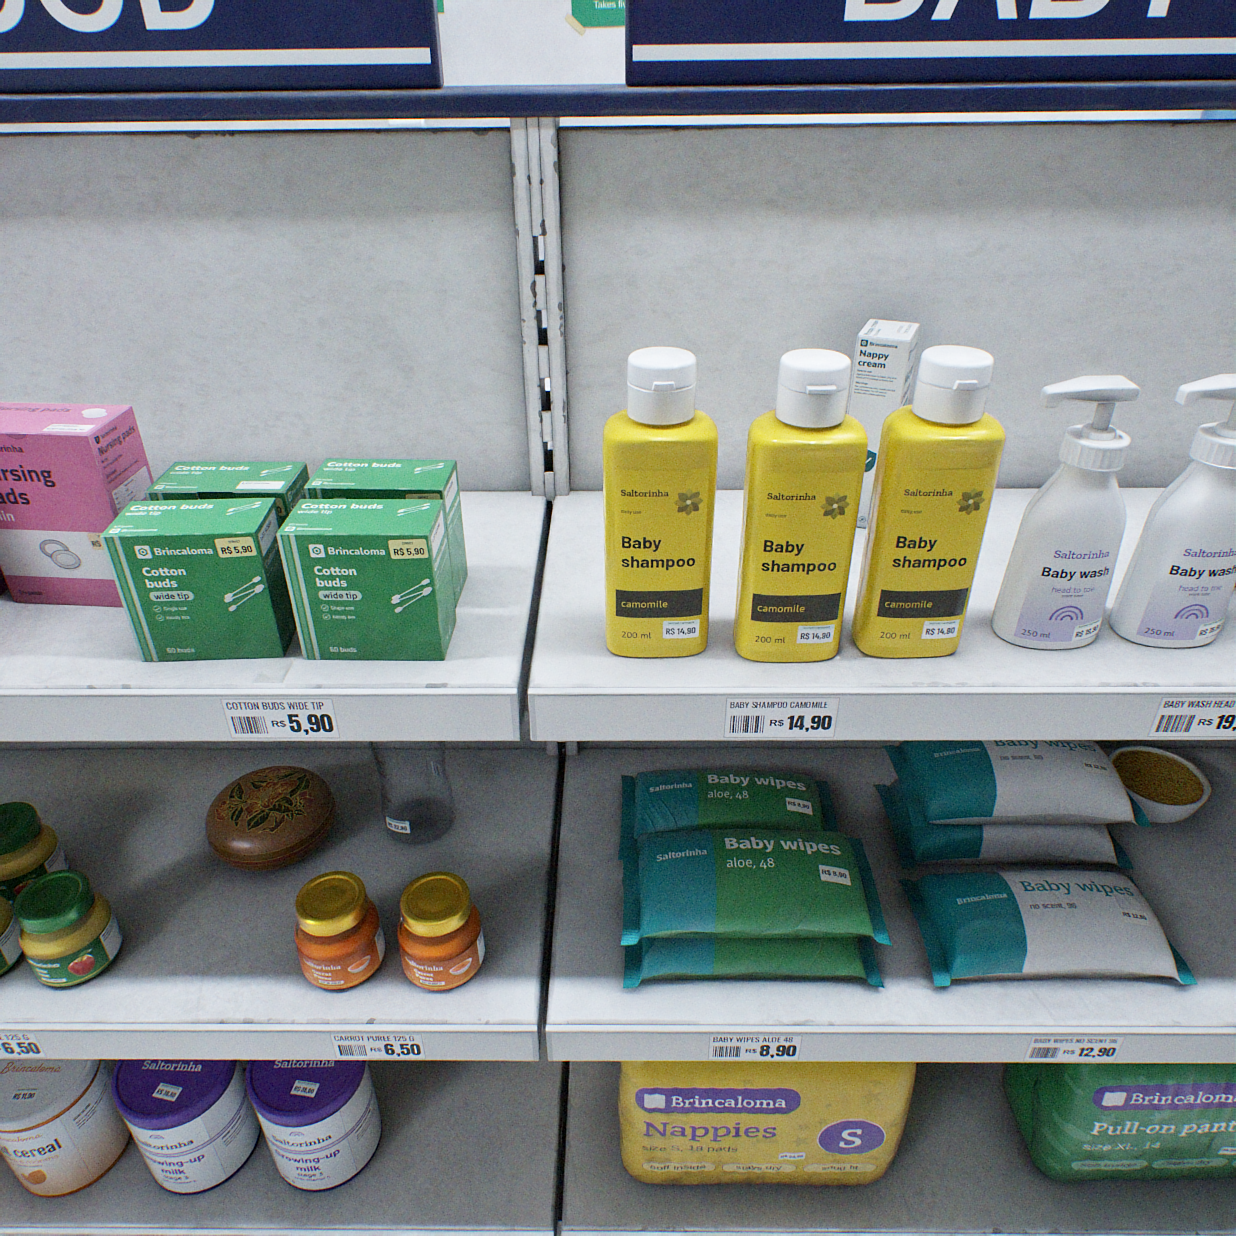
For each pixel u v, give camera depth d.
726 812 0.778
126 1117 0.787
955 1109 0.904
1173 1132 0.779
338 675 0.554
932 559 0.525
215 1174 0.842
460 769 0.887
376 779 0.877
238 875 0.780
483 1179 0.855
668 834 0.700
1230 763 0.882
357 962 0.675
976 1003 0.672
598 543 0.689
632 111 0.609
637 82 0.616
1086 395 0.498
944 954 0.691
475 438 0.746
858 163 0.638
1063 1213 0.825
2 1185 0.855
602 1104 0.912
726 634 0.586
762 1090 0.753
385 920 0.740
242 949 0.718
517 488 0.768
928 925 0.712
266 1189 0.849
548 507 0.786
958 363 0.471
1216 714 0.540
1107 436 0.509
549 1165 0.864
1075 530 0.527
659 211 0.655
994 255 0.668
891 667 0.555
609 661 0.563
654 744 0.911
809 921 0.653
